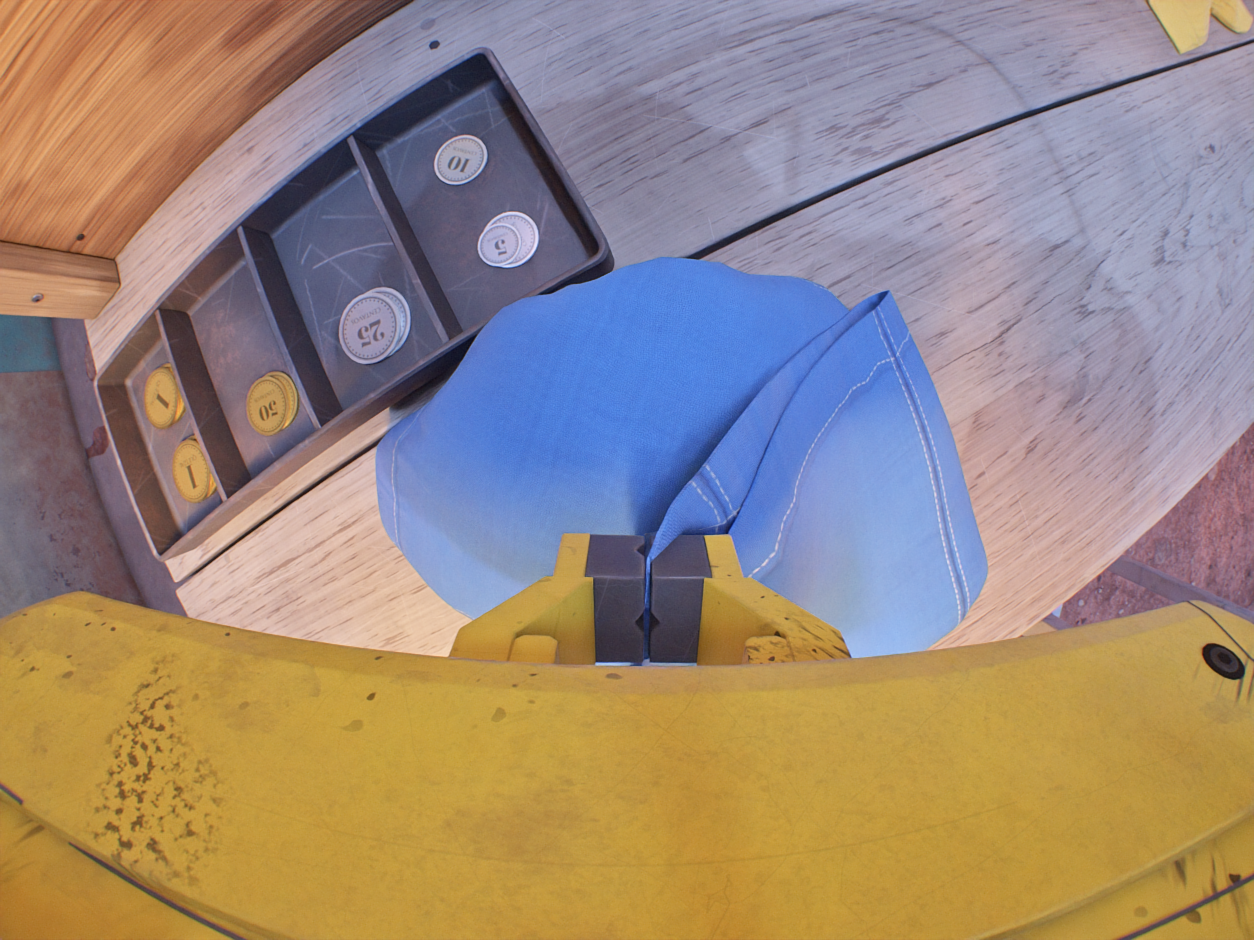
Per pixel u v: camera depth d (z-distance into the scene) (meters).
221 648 0.056
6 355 0.867
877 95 0.219
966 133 0.220
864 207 0.227
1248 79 0.189
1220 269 0.213
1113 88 0.223
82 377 1.071
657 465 0.163
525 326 0.161
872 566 0.206
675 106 0.225
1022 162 0.218
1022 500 0.238
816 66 0.219
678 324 0.157
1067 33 0.203
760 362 0.162
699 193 0.230
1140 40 0.197
